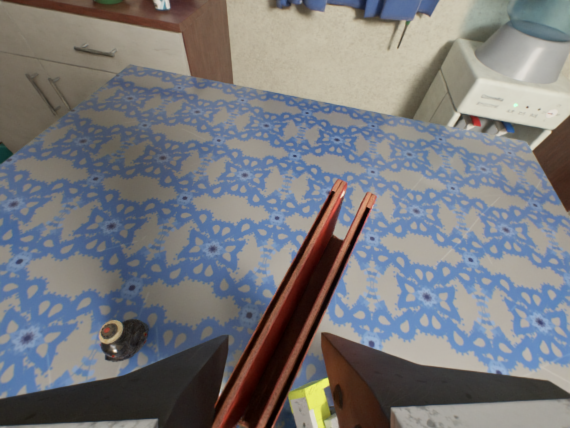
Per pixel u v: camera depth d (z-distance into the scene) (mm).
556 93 724
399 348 379
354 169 598
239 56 1153
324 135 664
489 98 763
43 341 344
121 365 336
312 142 643
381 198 552
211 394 73
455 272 462
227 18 1023
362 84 1151
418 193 571
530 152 703
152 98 691
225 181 540
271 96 750
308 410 200
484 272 468
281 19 1014
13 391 311
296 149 621
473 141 709
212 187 527
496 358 383
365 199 104
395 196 559
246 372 79
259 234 472
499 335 403
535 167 665
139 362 340
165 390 50
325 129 680
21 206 461
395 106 1201
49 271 398
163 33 740
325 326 388
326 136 662
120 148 569
